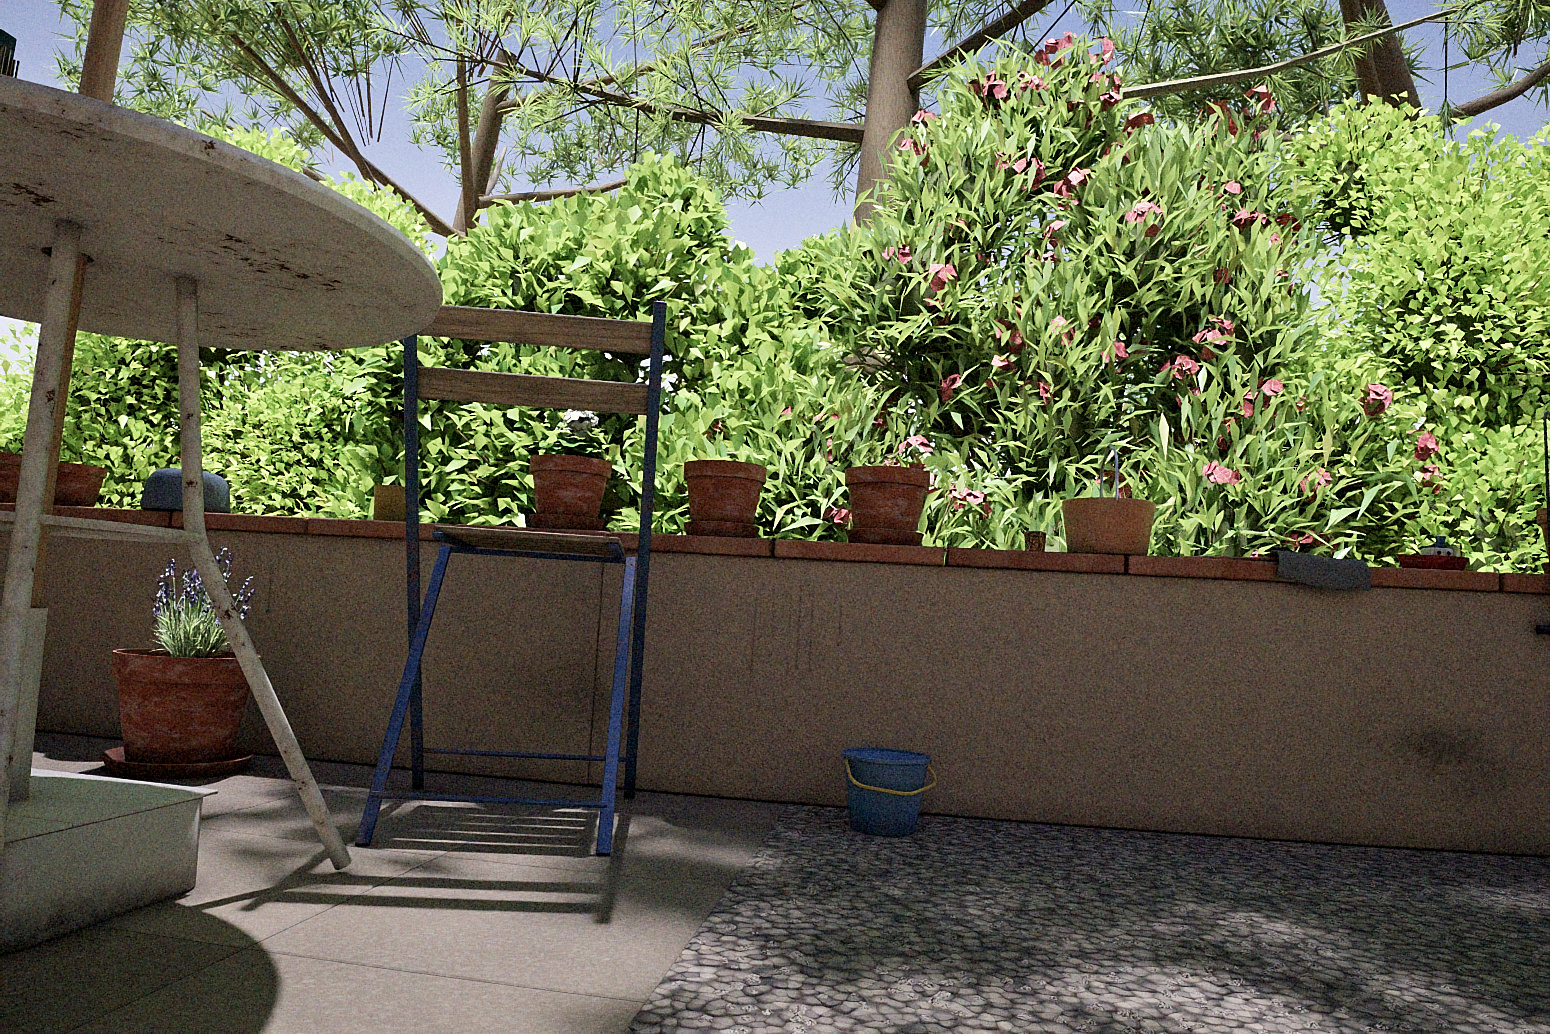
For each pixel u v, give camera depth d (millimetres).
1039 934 1130
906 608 1878
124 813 989
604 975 928
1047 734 1818
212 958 896
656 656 1936
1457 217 2367
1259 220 2315
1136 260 2344
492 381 1557
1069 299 2377
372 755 1998
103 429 2814
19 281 1165
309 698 2030
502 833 1478
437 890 1164
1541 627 1693
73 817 946
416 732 1736
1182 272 2328
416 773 1762
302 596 2055
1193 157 2529
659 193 2865
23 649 848
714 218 2810
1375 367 2472
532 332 1538
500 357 2556
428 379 1547
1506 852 1686
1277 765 1756
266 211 914
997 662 1844
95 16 1083
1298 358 2383
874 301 2520
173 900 1051
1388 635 1751
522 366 2534
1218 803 1764
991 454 2334
